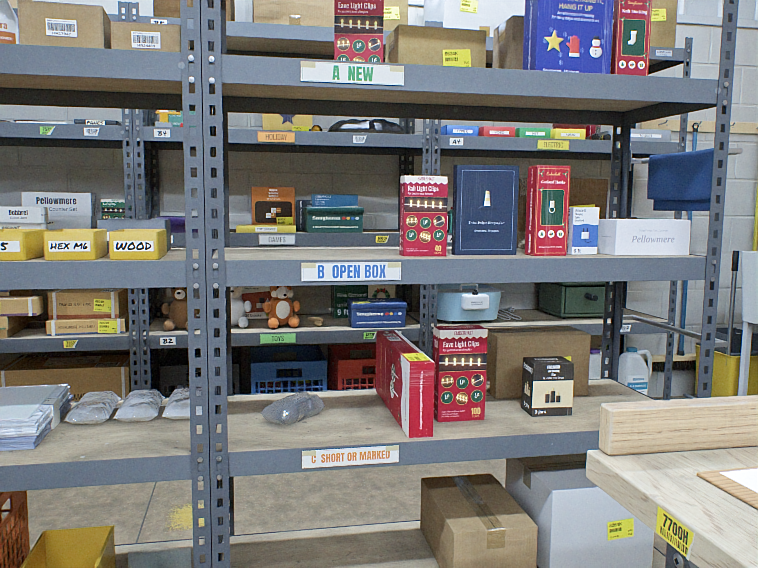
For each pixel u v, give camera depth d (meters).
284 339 2.838
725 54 1.564
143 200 2.664
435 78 1.444
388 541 1.918
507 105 1.914
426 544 1.903
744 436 0.561
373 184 3.316
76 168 3.052
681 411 0.547
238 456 1.459
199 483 2.543
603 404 0.548
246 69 1.368
